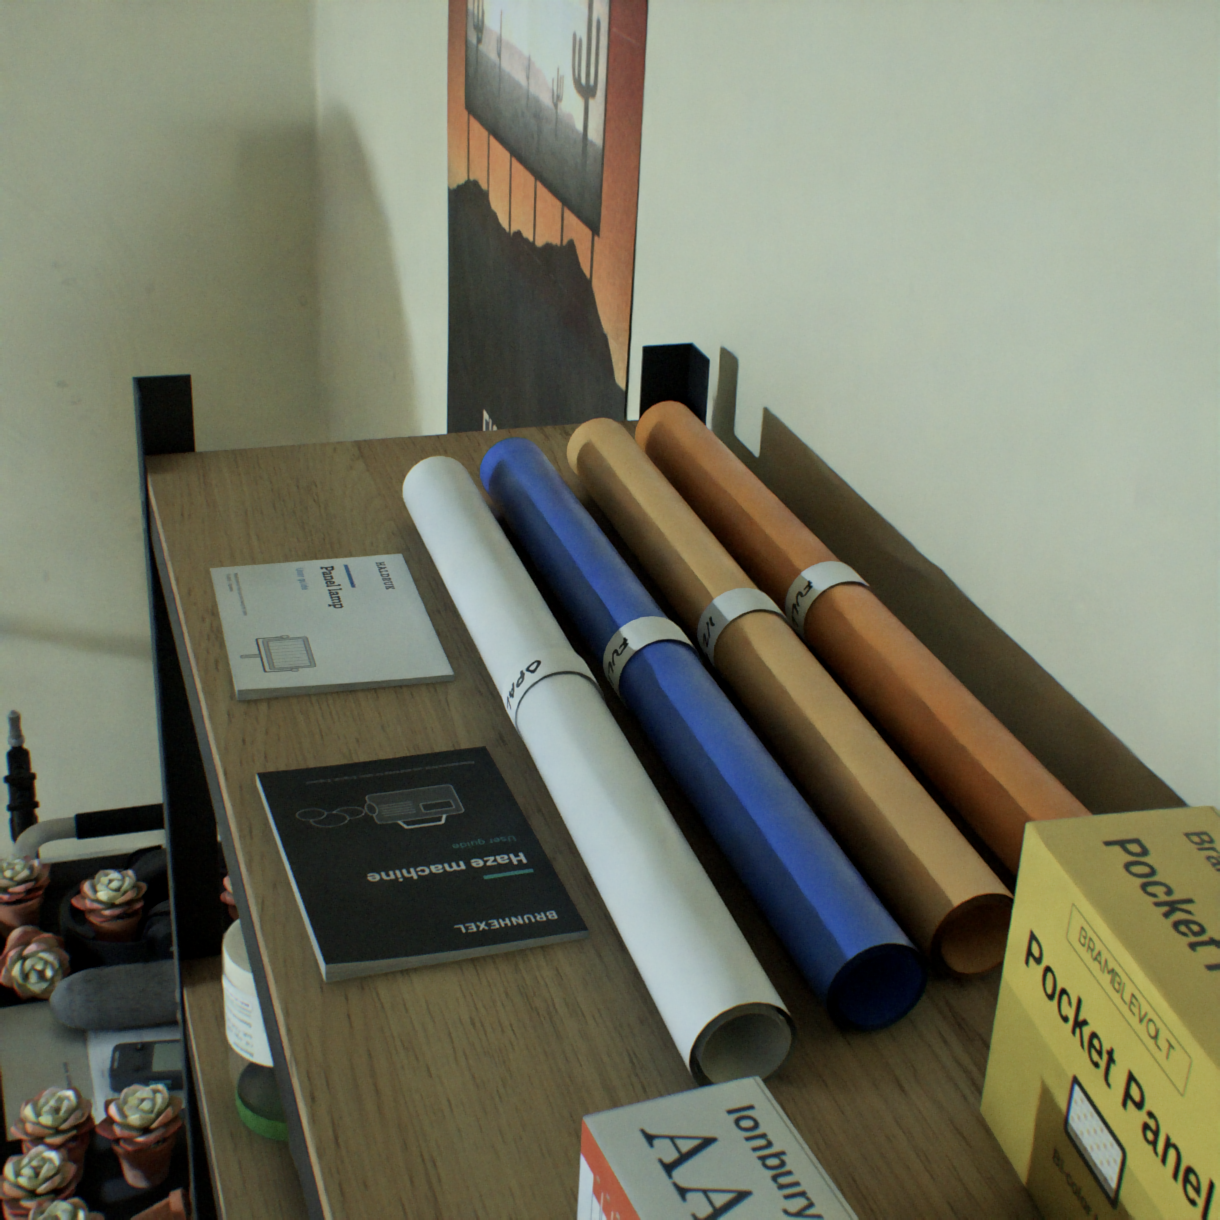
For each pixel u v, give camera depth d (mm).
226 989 1172
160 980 2069
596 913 779
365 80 2385
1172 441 789
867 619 937
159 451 1197
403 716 916
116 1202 1861
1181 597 793
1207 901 591
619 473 1098
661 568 1013
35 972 2109
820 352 1123
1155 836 623
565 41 1542
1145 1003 556
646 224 1403
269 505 1133
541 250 1665
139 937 2146
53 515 2873
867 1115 677
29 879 2210
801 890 735
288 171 2752
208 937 1363
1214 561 769
